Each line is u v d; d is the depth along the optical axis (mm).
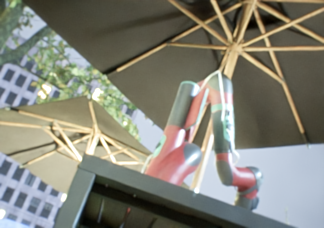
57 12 2800
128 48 3011
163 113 3446
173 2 2632
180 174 1737
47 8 2780
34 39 10144
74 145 5075
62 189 5685
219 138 1978
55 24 2861
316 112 2972
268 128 3231
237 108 3263
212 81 2061
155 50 3001
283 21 2724
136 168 4952
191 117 1832
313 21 2579
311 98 2930
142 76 3184
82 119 4354
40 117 4340
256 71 3012
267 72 2808
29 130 4878
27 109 4109
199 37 2949
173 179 1717
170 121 1866
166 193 1260
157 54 3052
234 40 2510
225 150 1955
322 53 2721
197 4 2771
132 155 4835
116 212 1552
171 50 3026
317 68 2789
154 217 1488
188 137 2068
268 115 3168
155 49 2995
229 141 1978
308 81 2871
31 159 5256
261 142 3331
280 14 2695
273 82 3003
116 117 7942
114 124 3888
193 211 1269
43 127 4809
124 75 3184
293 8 2587
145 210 1348
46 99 12007
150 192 1253
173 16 2830
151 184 1264
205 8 2792
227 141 1968
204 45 2717
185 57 3063
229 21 2862
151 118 3483
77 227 1668
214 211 1259
